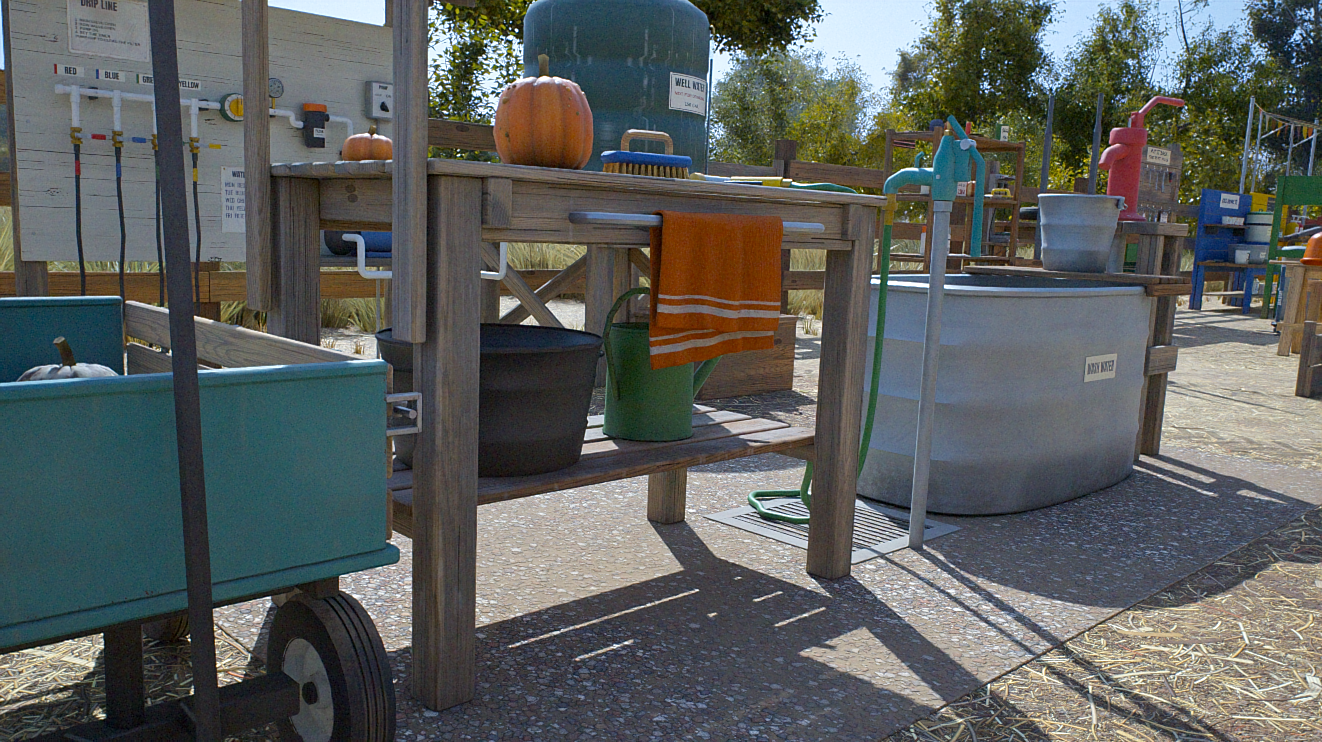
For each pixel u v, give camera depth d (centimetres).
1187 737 155.7
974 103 3809.0
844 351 210.9
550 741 145.8
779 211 190.8
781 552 235.6
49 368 155.5
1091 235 325.4
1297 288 725.7
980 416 267.0
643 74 465.9
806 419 405.8
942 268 232.6
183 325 93.4
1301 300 737.5
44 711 149.2
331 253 461.4
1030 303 266.8
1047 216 332.4
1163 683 174.6
